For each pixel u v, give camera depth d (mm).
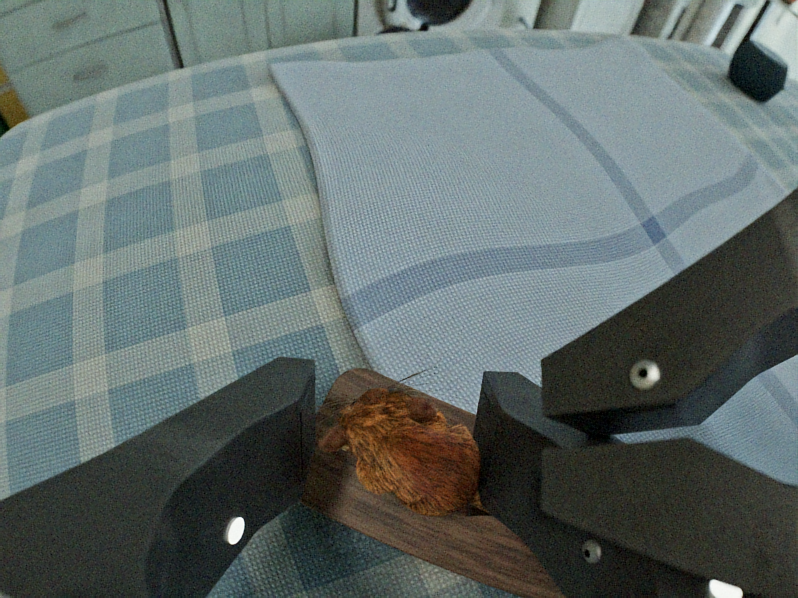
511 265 157
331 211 160
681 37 1237
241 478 66
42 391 112
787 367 148
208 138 177
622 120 222
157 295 135
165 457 54
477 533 103
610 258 165
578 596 59
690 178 204
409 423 74
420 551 100
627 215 180
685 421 57
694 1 1120
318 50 224
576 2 1631
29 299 127
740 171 219
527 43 260
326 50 225
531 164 188
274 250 149
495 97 214
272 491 75
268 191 163
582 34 286
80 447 106
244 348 129
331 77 208
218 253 146
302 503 105
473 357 136
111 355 122
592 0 1615
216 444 60
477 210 168
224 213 156
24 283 130
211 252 146
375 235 155
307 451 89
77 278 134
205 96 194
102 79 1043
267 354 129
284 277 144
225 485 61
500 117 205
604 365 54
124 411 114
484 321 143
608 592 50
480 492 90
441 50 238
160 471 51
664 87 259
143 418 114
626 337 53
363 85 207
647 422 58
